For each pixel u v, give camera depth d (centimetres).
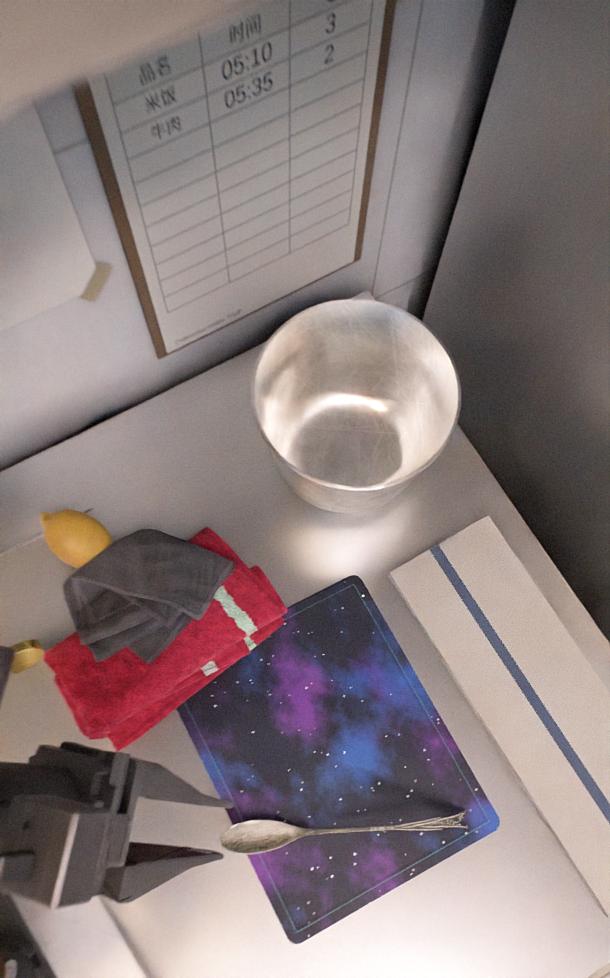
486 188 58.8
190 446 66.3
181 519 64.7
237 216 54.7
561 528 74.4
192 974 56.1
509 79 51.1
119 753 39.0
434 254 74.6
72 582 59.5
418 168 61.5
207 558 58.8
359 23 45.9
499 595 62.4
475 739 60.6
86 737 60.1
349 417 66.7
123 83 41.3
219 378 68.0
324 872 57.7
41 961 54.3
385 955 56.6
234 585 59.9
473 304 68.5
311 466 65.8
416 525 64.9
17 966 51.5
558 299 57.6
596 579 73.4
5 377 57.6
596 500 66.4
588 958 56.8
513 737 59.6
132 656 58.4
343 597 63.0
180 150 47.1
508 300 63.4
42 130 41.5
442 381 57.7
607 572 70.9
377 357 62.0
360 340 60.7
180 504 65.0
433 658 62.1
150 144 45.6
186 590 57.1
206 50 42.2
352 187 58.6
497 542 63.5
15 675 61.2
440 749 60.1
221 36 41.9
